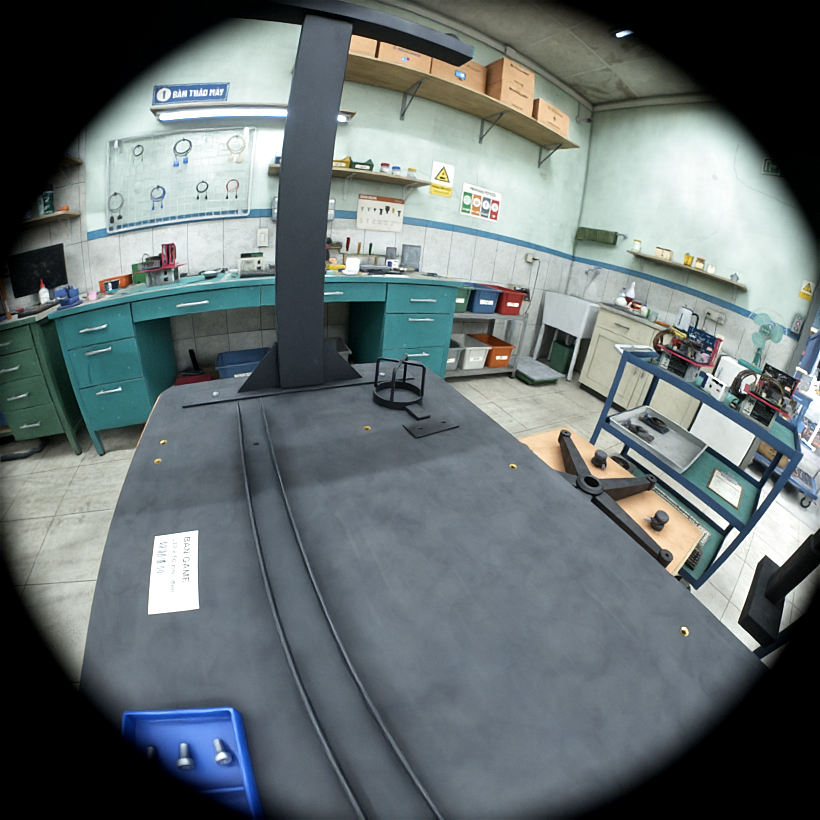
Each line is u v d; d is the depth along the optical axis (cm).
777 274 125.1
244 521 28.6
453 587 25.5
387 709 15.7
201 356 195.6
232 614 19.8
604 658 18.7
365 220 202.4
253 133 136.4
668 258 197.5
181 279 138.5
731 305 167.7
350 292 155.6
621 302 234.4
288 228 40.8
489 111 172.3
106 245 124.5
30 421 94.5
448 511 33.8
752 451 161.3
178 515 27.1
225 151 135.0
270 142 145.0
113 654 13.0
